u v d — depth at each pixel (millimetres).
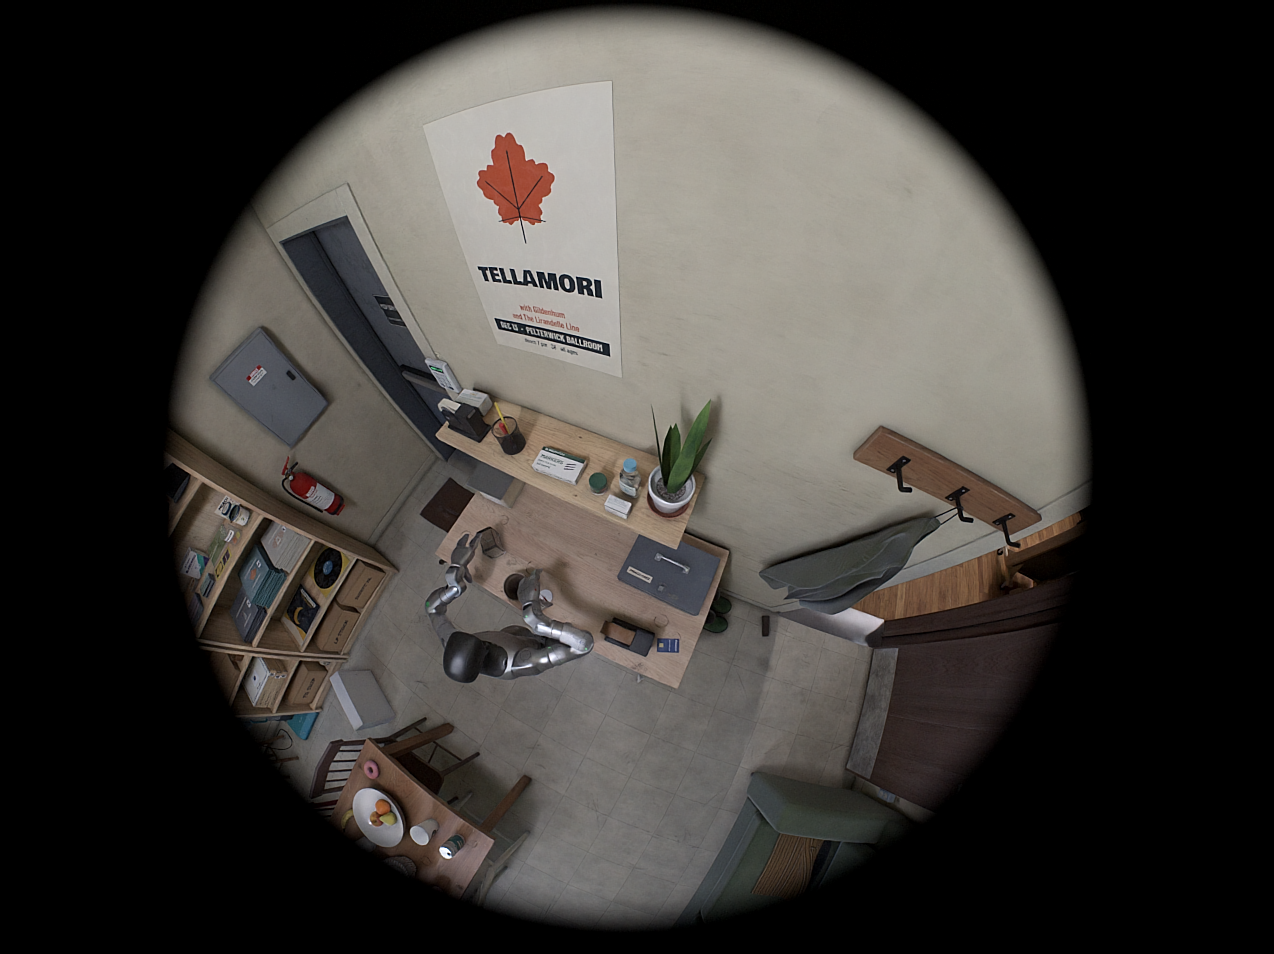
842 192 245
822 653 1693
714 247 382
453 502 2303
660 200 353
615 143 300
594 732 1512
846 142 197
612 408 829
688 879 968
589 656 1757
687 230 377
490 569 1215
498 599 1934
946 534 583
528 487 1415
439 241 553
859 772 1130
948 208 187
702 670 1698
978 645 871
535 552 1256
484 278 608
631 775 1370
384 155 375
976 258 205
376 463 1937
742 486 856
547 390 894
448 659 645
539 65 218
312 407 1285
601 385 767
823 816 795
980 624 947
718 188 310
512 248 513
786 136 222
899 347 356
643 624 1107
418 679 1615
